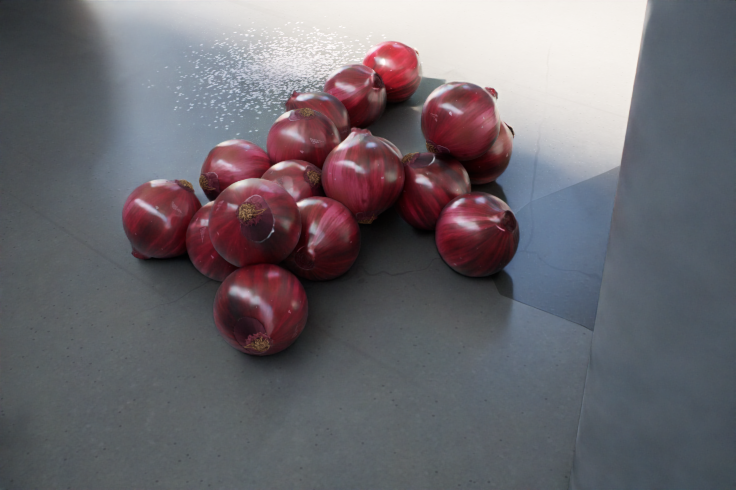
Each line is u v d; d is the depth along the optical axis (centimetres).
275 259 68.1
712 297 25.9
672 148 24.5
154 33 125.6
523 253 78.2
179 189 77.0
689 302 26.7
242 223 65.9
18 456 61.7
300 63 114.5
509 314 71.6
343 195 74.0
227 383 66.6
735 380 26.8
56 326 73.2
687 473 30.4
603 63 109.9
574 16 123.0
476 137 76.6
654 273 27.2
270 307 64.5
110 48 121.8
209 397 65.5
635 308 28.5
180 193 76.7
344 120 90.3
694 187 24.6
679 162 24.5
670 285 26.9
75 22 130.7
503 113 100.3
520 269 76.3
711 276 25.6
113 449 61.8
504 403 63.5
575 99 102.2
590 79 106.4
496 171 84.5
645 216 26.4
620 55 111.6
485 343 68.9
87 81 113.2
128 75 114.1
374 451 60.5
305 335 70.7
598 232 80.2
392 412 63.4
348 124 91.2
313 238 71.4
